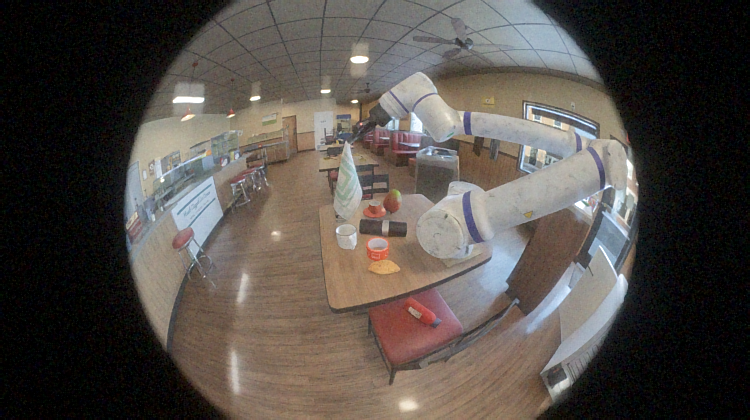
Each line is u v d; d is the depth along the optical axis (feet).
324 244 2.481
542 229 2.840
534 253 3.076
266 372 1.790
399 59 8.441
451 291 4.399
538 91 4.489
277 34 3.139
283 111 22.271
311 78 11.622
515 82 5.707
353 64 9.465
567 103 2.963
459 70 8.556
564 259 2.102
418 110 1.387
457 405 1.380
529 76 4.494
